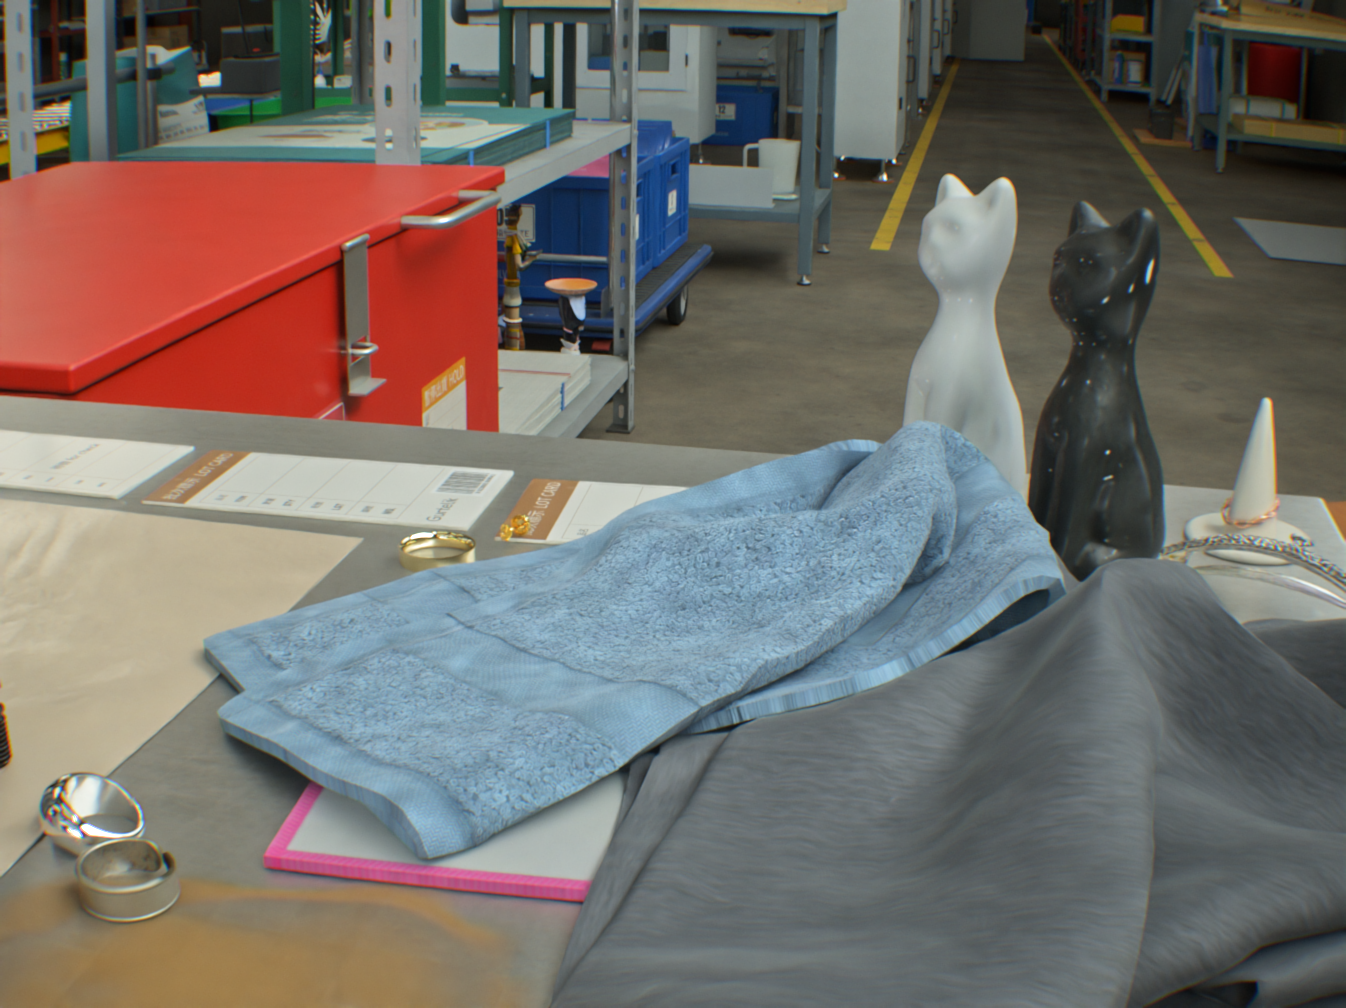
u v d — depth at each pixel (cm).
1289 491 279.9
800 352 369.8
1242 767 33.7
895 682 36.2
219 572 48.3
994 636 41.5
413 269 145.8
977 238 52.3
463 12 683.6
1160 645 35.5
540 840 33.6
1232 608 46.9
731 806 33.9
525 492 55.7
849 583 40.1
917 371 54.7
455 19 674.3
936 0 1136.3
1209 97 738.8
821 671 40.7
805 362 361.1
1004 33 1546.8
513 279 292.0
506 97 452.5
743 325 394.9
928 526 41.1
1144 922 26.6
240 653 41.5
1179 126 962.9
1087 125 929.6
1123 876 27.6
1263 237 553.6
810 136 429.5
